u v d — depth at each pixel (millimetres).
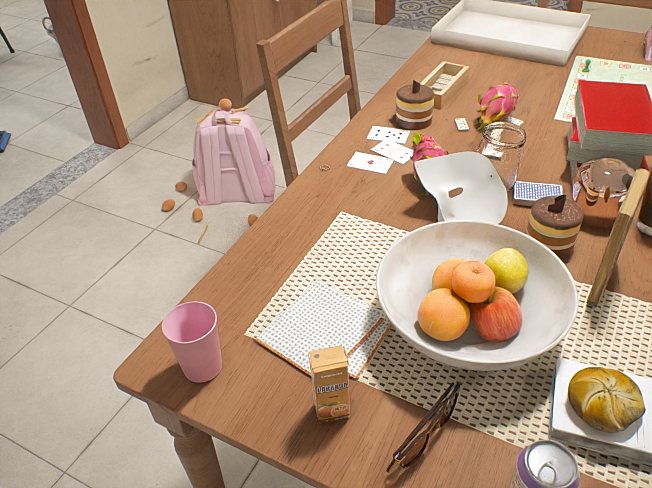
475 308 870
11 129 2994
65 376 1837
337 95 1790
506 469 759
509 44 1617
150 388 877
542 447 652
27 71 3497
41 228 2388
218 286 1028
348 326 934
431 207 1164
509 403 831
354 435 805
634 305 952
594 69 1559
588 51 1644
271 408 842
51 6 2413
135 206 2468
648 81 1497
